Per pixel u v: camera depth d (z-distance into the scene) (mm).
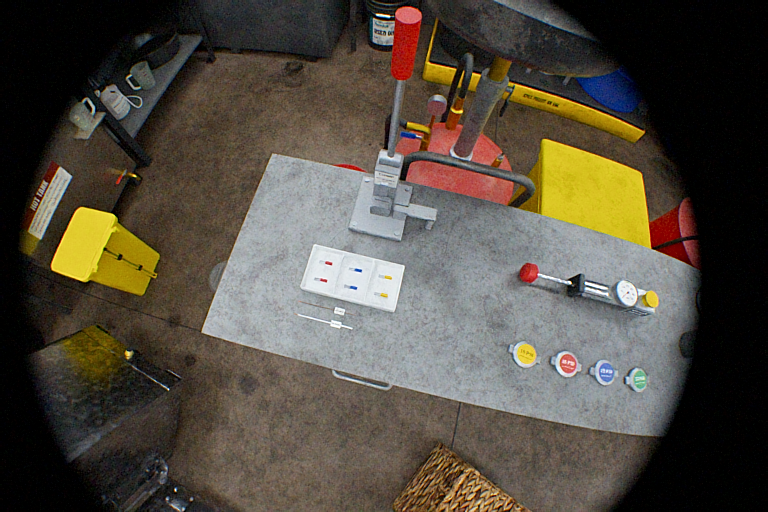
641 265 649
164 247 1606
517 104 1917
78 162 1245
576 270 644
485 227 672
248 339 600
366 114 1869
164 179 1734
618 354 590
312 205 686
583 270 644
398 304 621
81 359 1012
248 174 1738
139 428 976
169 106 1911
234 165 1757
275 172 712
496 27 356
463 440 1338
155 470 1173
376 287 628
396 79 368
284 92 1928
